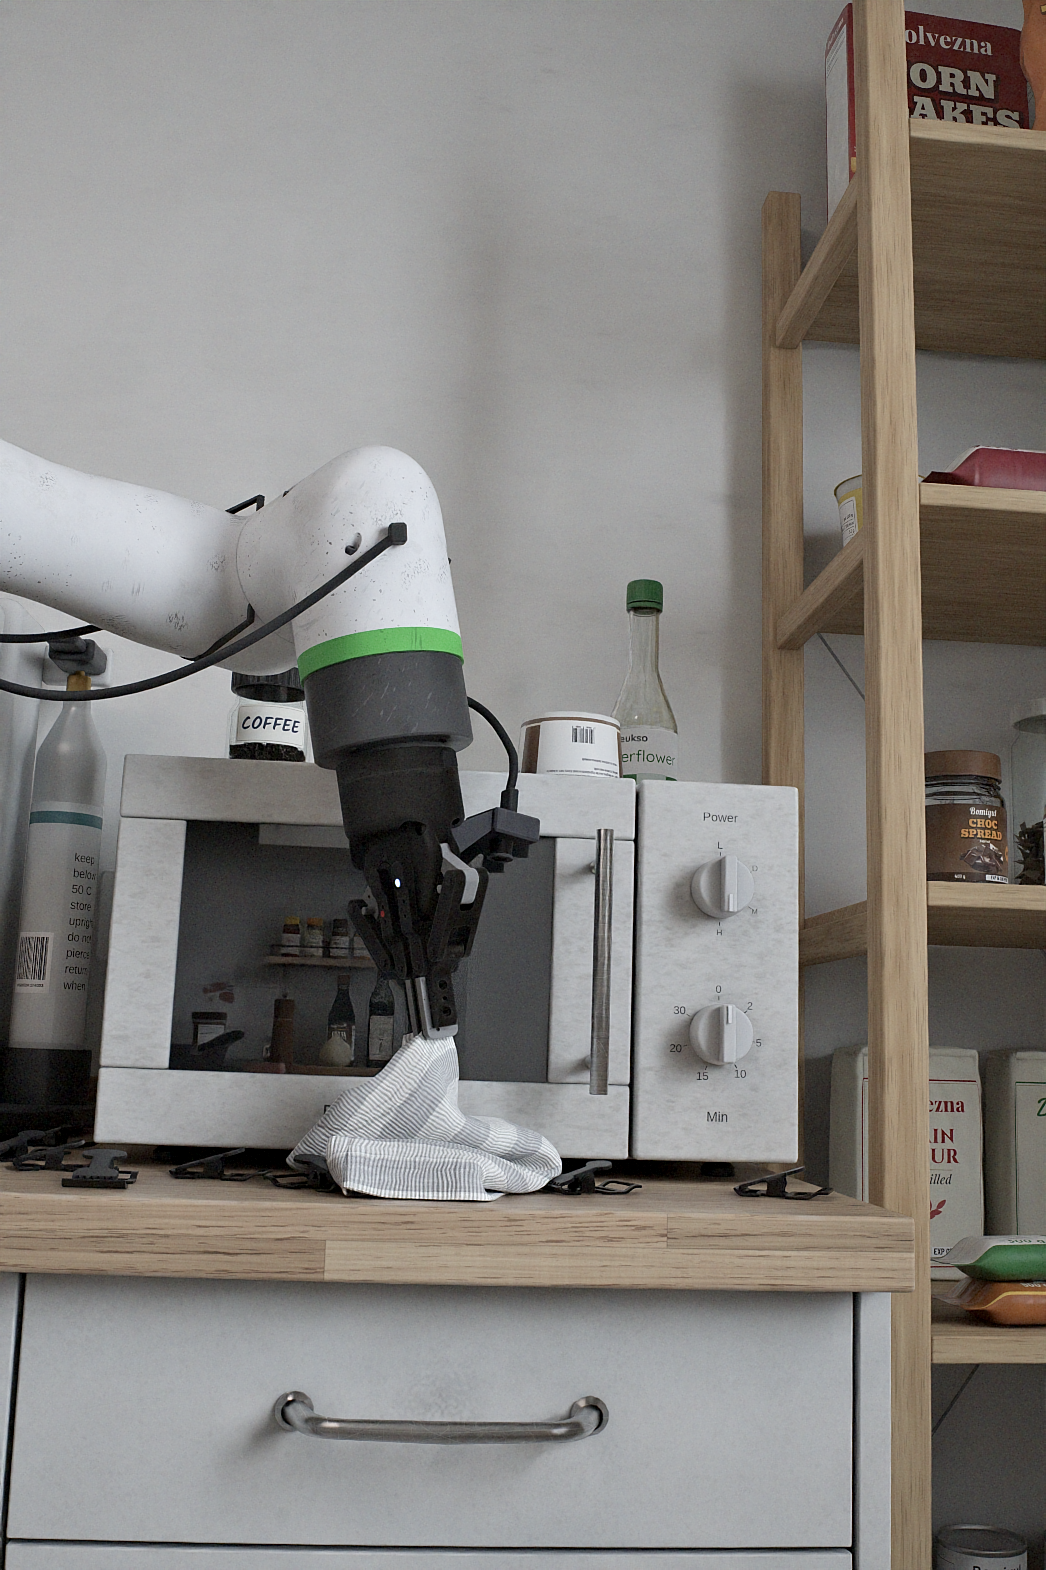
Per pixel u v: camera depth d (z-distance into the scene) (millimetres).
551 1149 866
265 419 1421
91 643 1238
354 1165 787
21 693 819
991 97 1409
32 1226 736
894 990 1002
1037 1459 1304
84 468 1396
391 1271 747
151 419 1411
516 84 1512
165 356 1424
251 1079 928
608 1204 796
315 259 1456
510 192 1488
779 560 1385
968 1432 1303
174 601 931
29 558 879
